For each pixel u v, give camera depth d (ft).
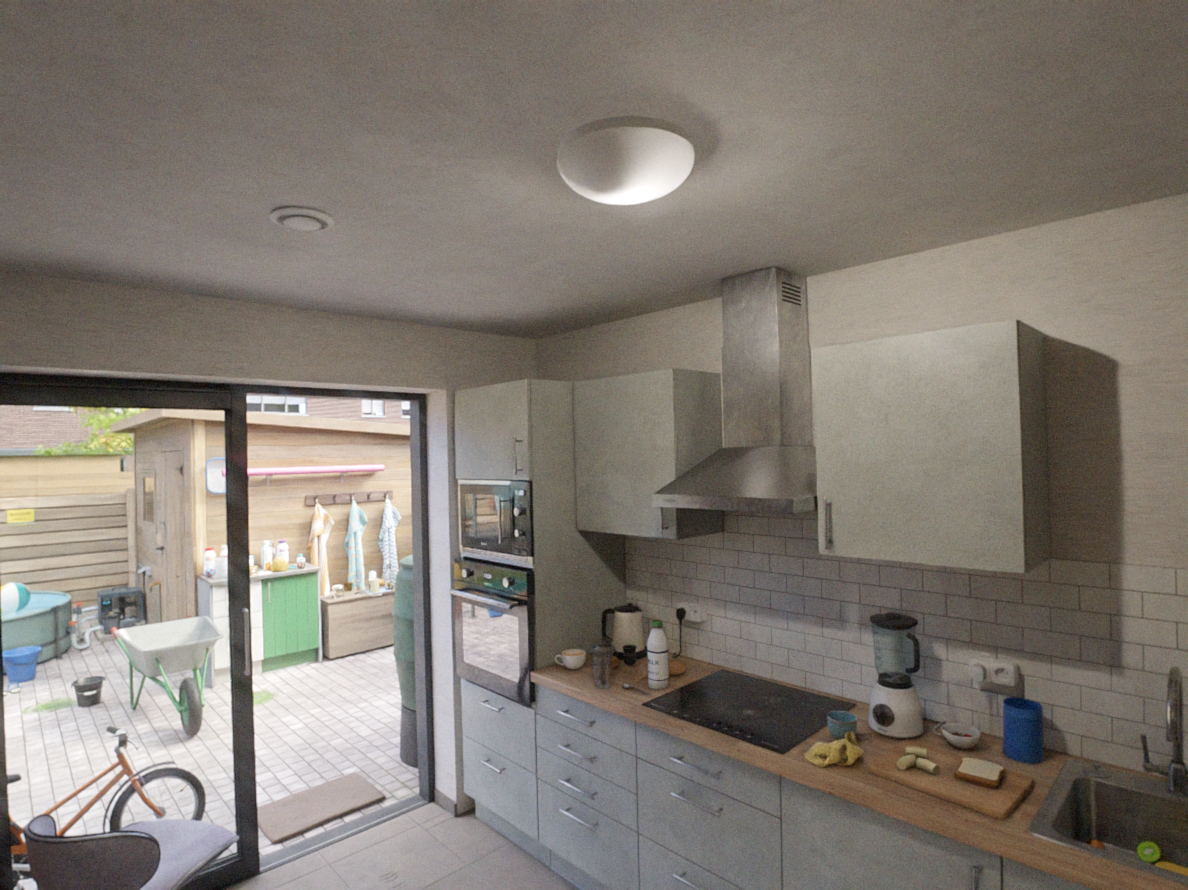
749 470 7.482
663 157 4.316
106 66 3.430
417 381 10.480
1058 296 6.261
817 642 8.117
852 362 6.689
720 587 9.187
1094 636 6.041
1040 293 6.372
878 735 6.783
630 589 10.462
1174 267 5.612
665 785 7.420
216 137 4.265
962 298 6.898
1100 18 3.220
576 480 9.805
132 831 6.436
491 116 4.130
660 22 3.247
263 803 11.180
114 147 4.333
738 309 8.045
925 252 7.168
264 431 19.448
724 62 3.601
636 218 6.024
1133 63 3.612
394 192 5.279
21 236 5.931
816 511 8.121
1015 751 6.102
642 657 9.607
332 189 5.178
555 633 9.473
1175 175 5.171
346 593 20.228
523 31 3.292
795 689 8.131
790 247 6.988
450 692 10.835
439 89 3.801
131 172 4.723
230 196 5.237
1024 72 3.713
